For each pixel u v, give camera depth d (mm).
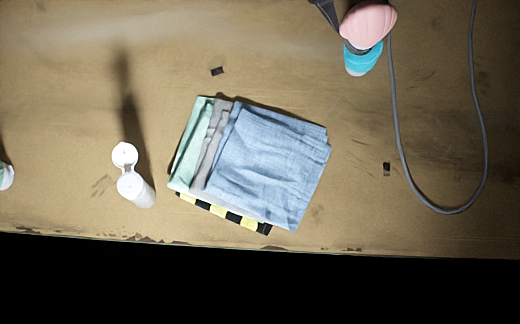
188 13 889
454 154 835
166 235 816
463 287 1639
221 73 867
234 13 888
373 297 1633
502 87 856
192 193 802
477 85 858
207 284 1648
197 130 831
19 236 1690
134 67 871
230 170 816
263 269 1660
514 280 1640
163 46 878
